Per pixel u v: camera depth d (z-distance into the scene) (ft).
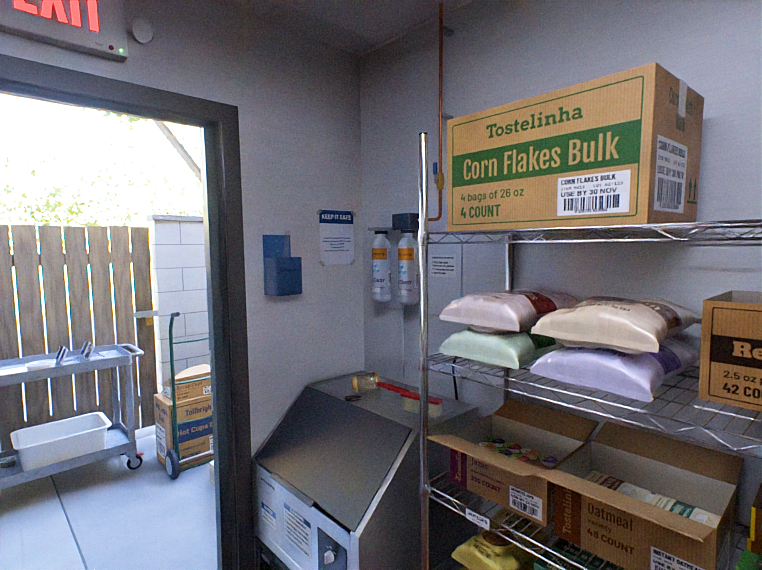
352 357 6.957
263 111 5.719
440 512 5.014
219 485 5.762
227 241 5.453
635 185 2.894
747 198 3.531
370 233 6.804
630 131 2.895
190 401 10.550
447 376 5.875
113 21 4.443
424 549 4.265
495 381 5.333
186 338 12.935
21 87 4.177
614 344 2.932
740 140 3.540
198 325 13.142
